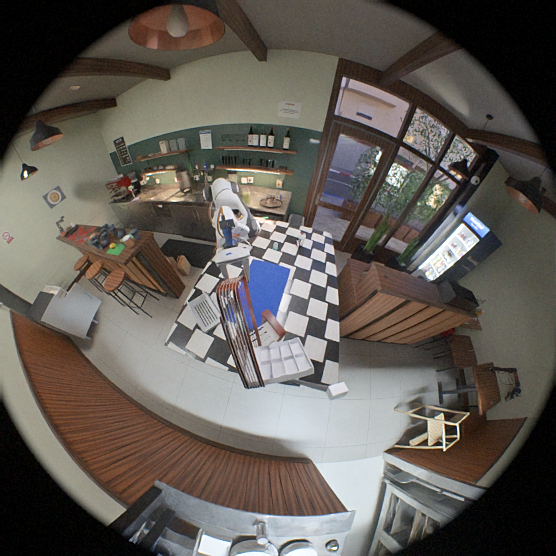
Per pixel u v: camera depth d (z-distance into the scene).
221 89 0.958
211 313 0.934
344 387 0.251
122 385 1.029
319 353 0.871
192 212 2.093
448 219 1.436
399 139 1.052
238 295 0.298
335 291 1.186
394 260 2.422
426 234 1.920
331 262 1.394
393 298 0.855
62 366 0.505
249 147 1.491
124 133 1.242
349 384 1.428
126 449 0.343
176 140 1.535
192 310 0.861
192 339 0.833
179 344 0.798
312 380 0.765
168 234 2.726
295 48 0.493
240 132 1.466
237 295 0.298
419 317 0.984
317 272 1.292
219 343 0.847
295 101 1.055
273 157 1.726
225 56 0.588
